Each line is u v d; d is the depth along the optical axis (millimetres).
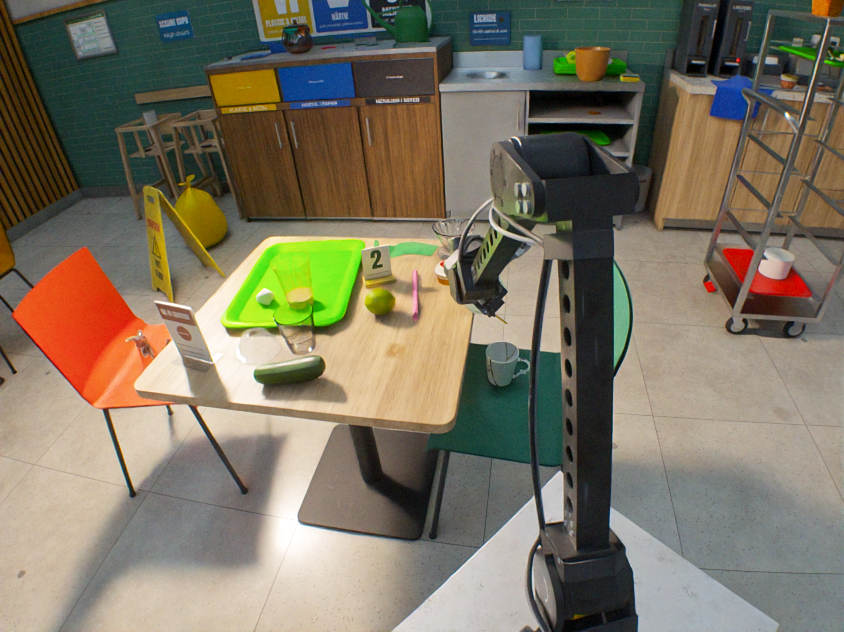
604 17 2721
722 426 1661
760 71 1750
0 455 1742
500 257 614
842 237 2704
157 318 2483
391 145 2888
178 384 950
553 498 676
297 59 2655
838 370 1828
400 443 1697
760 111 2354
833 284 1783
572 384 373
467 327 1043
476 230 3059
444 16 2889
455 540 1402
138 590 1303
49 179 3876
